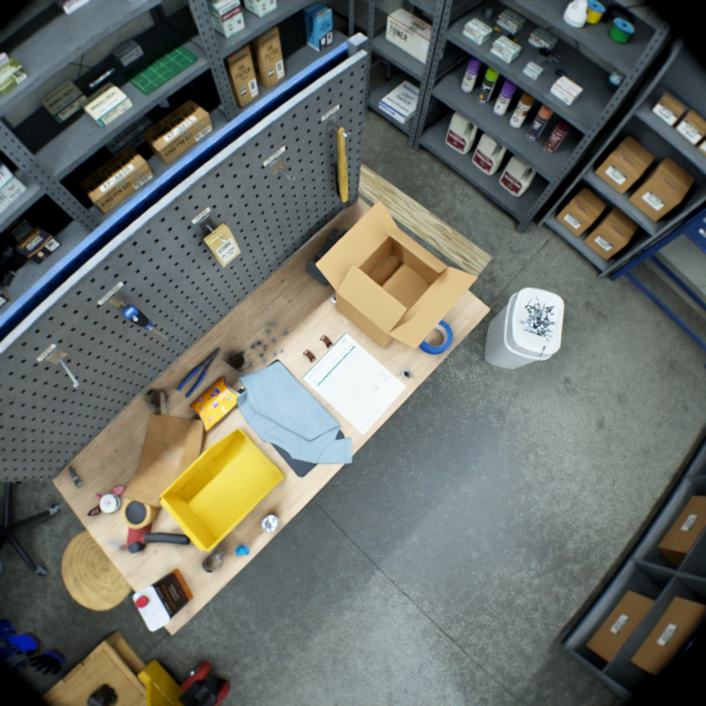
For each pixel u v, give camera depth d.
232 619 1.940
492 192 2.432
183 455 1.282
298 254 1.471
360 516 2.070
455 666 1.867
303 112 0.903
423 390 2.239
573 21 1.355
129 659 1.864
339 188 1.209
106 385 1.100
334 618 1.940
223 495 1.248
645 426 2.168
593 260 2.338
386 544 2.033
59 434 1.080
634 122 1.843
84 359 0.944
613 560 1.983
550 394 2.225
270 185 1.018
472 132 2.357
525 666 1.855
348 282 1.221
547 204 2.547
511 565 1.994
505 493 2.090
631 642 1.489
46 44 1.241
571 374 2.253
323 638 1.914
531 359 1.979
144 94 1.626
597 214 2.245
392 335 1.199
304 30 2.253
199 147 0.834
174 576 1.146
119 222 0.799
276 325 1.401
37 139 1.584
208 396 1.303
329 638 1.914
